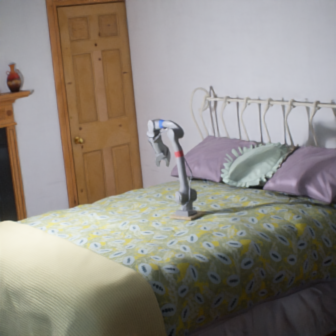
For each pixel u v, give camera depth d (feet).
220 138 17.909
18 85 18.658
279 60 16.876
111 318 11.027
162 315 11.579
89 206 15.754
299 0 16.072
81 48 20.164
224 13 17.936
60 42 19.766
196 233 13.144
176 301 11.752
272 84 17.191
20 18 18.962
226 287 12.385
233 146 17.220
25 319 12.105
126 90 21.211
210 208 14.503
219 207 14.569
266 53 17.142
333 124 16.038
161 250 12.554
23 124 19.350
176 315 11.739
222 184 16.783
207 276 12.201
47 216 15.168
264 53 17.190
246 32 17.498
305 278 13.628
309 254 13.635
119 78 21.035
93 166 20.821
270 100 16.805
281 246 13.221
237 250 12.717
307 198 15.427
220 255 12.524
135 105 21.454
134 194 16.498
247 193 15.528
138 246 12.797
